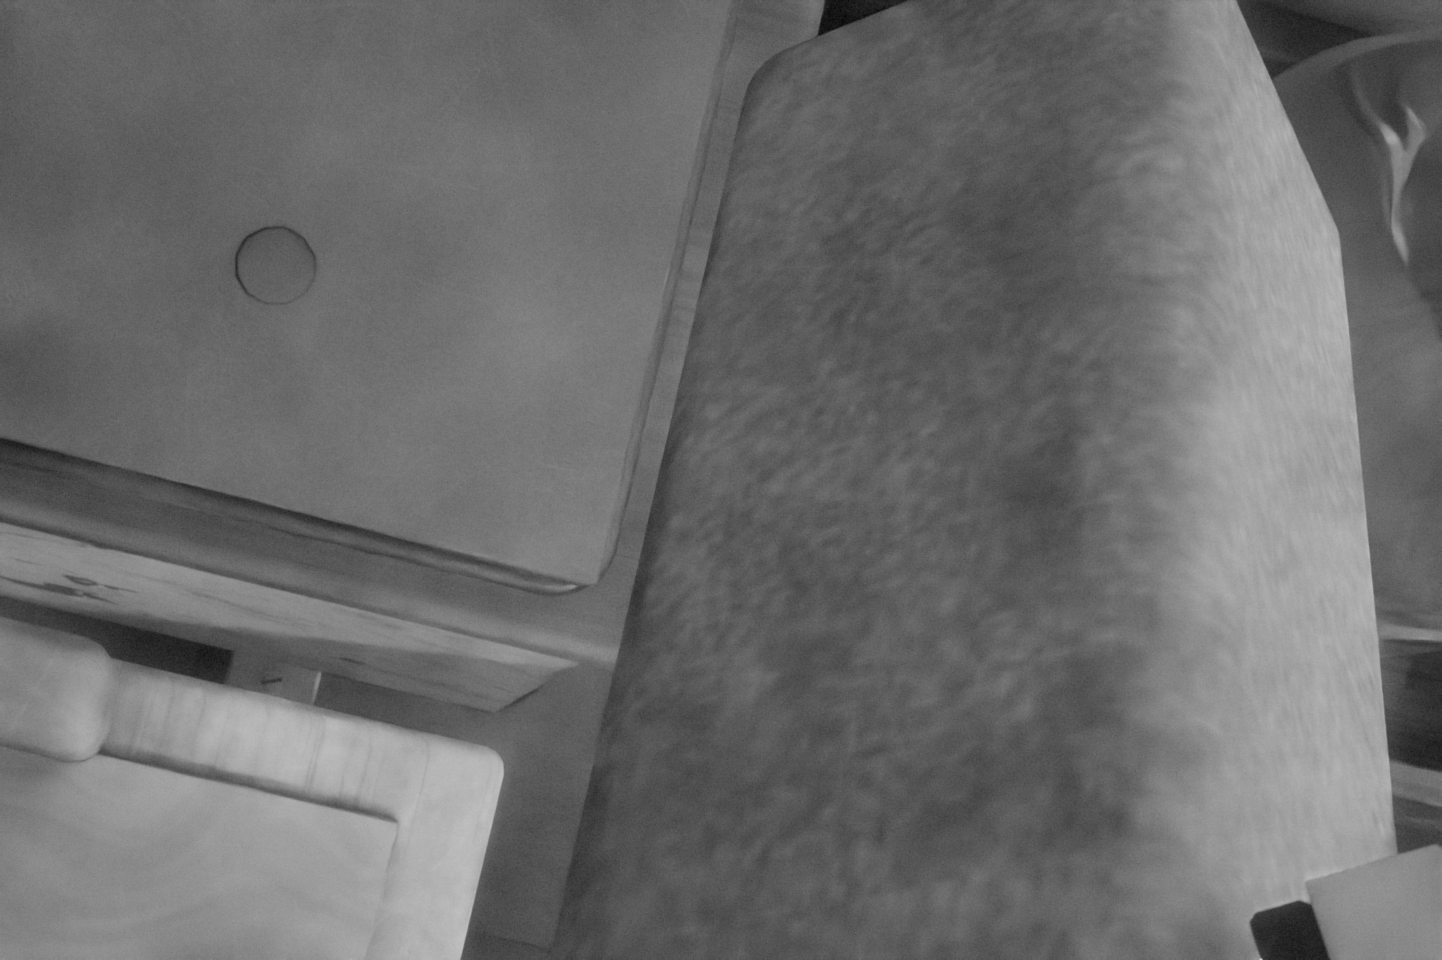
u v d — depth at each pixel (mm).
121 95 569
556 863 1023
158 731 286
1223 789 77
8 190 560
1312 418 107
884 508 93
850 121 116
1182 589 83
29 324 556
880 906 78
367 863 287
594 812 89
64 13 570
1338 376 116
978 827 78
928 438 95
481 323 578
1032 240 101
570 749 1033
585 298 584
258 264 567
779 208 114
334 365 569
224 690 290
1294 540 96
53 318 557
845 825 81
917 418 96
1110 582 83
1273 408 100
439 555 574
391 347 572
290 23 581
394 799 291
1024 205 103
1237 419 93
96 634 1001
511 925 1015
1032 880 75
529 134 588
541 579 578
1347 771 93
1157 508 86
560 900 1021
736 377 105
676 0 602
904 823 80
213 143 572
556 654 606
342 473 564
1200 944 72
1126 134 103
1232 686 81
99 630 1002
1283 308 108
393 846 288
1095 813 76
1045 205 102
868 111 116
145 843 282
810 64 123
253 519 567
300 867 285
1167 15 110
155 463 556
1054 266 99
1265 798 81
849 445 97
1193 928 73
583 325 583
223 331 565
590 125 592
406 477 567
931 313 101
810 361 103
